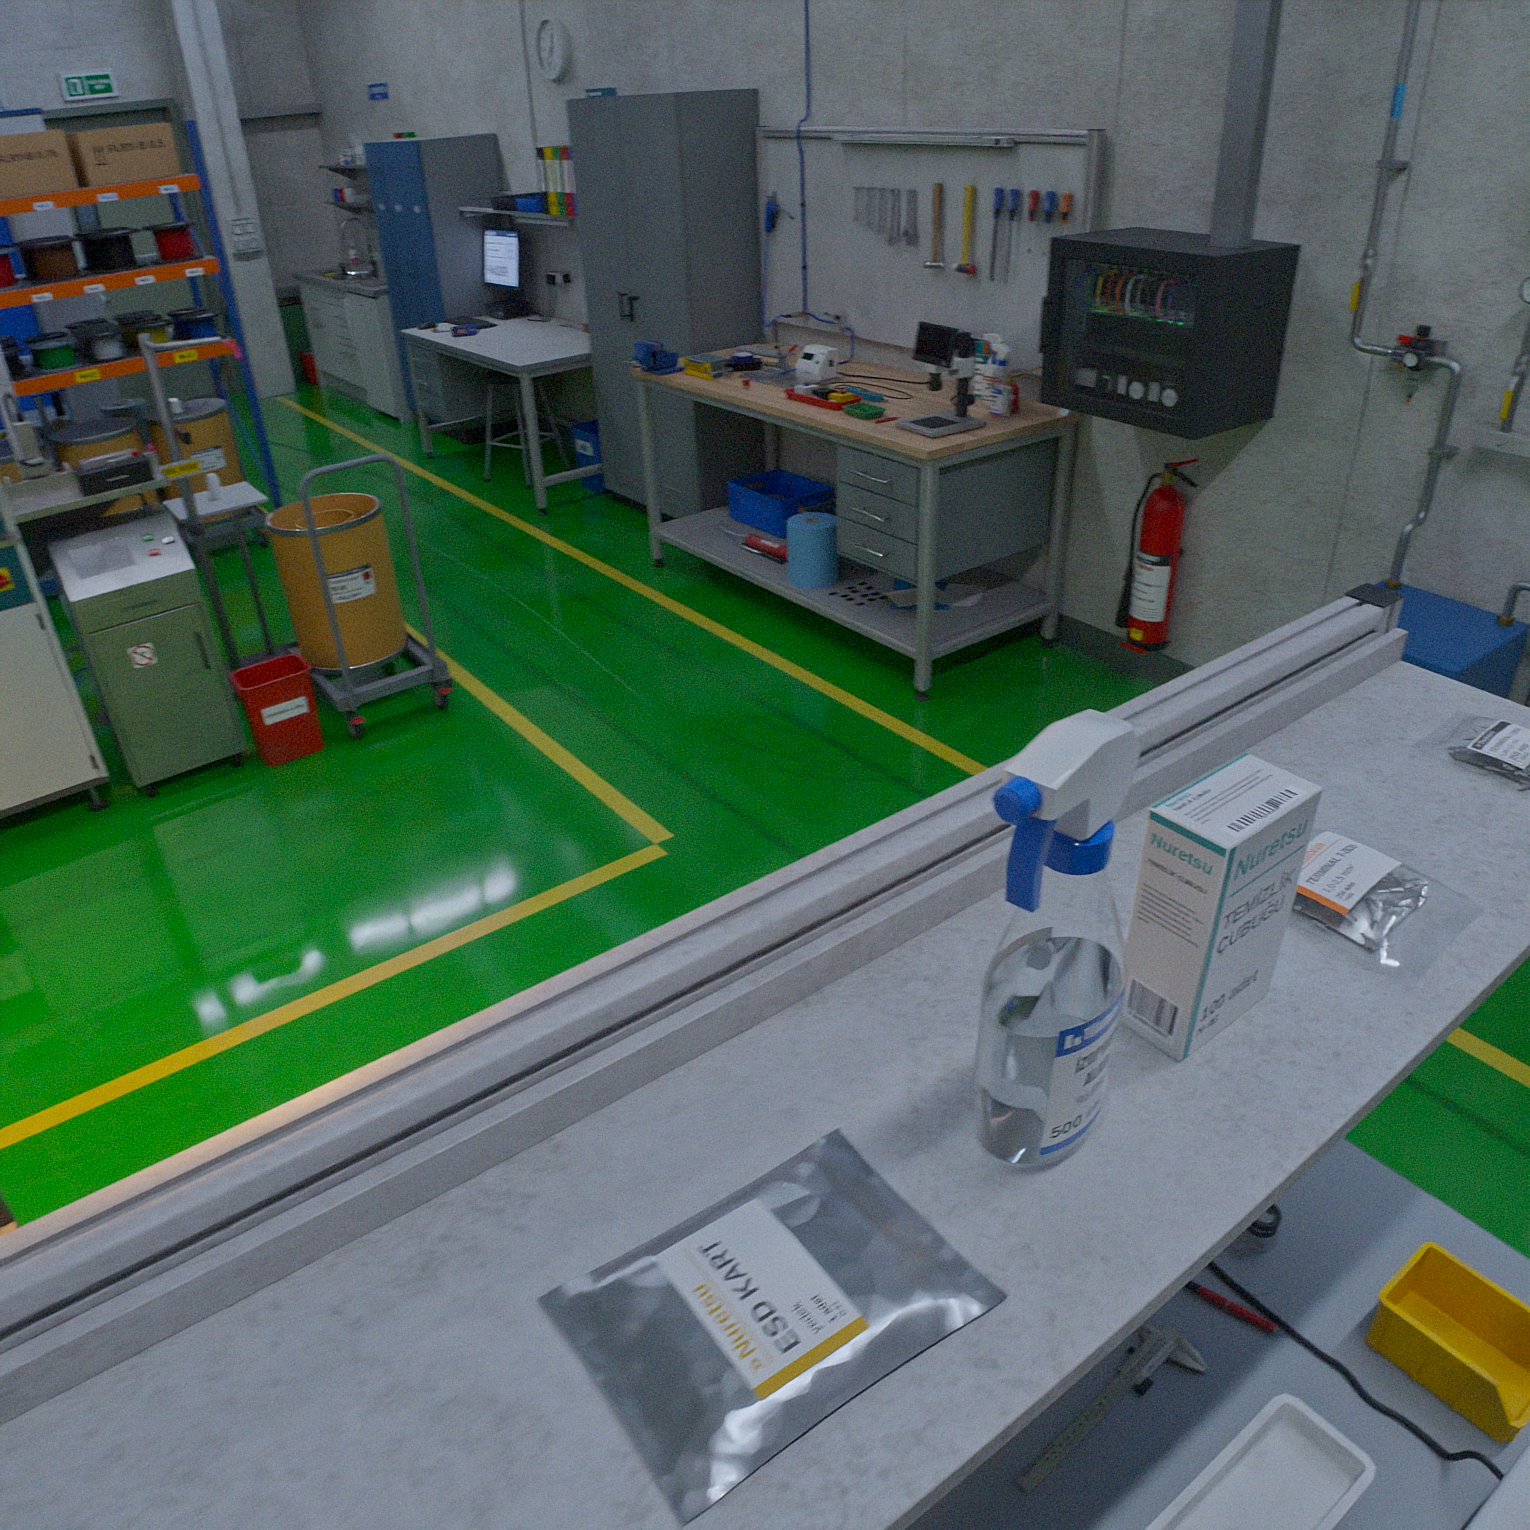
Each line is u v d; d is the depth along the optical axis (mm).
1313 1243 1203
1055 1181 585
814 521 4474
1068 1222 563
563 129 5964
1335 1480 985
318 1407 494
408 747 3978
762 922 680
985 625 4174
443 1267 556
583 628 4758
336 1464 472
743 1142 617
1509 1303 1050
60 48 7531
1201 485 3698
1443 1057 2550
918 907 744
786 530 4951
